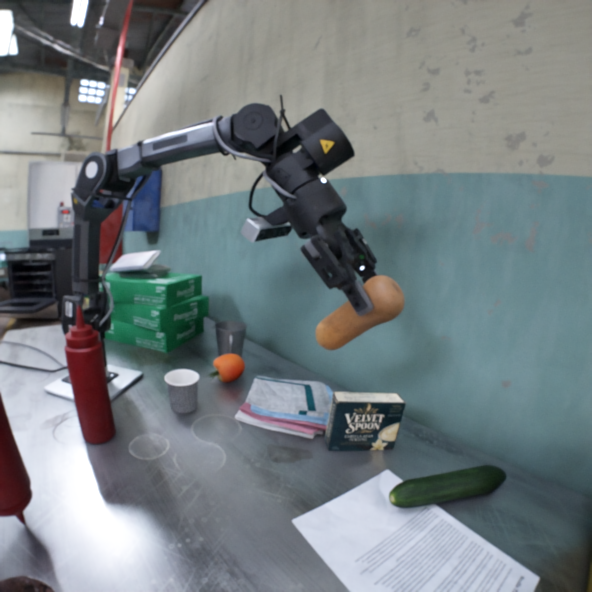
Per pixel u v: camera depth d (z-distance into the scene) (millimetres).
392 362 559
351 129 563
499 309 395
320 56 587
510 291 379
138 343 762
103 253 2249
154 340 745
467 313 437
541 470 341
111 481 314
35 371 548
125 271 763
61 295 3343
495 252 391
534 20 260
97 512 264
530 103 305
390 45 452
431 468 377
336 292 652
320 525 287
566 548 207
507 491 312
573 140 273
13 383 483
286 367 721
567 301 315
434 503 297
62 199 3907
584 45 223
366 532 276
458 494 297
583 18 210
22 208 4999
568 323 315
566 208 300
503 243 379
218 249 1032
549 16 242
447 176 432
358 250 377
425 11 381
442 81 399
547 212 322
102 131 5682
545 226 327
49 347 682
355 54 516
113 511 271
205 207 1084
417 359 516
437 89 409
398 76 458
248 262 898
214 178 1016
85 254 458
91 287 484
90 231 455
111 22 1236
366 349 605
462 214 424
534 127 310
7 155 4489
